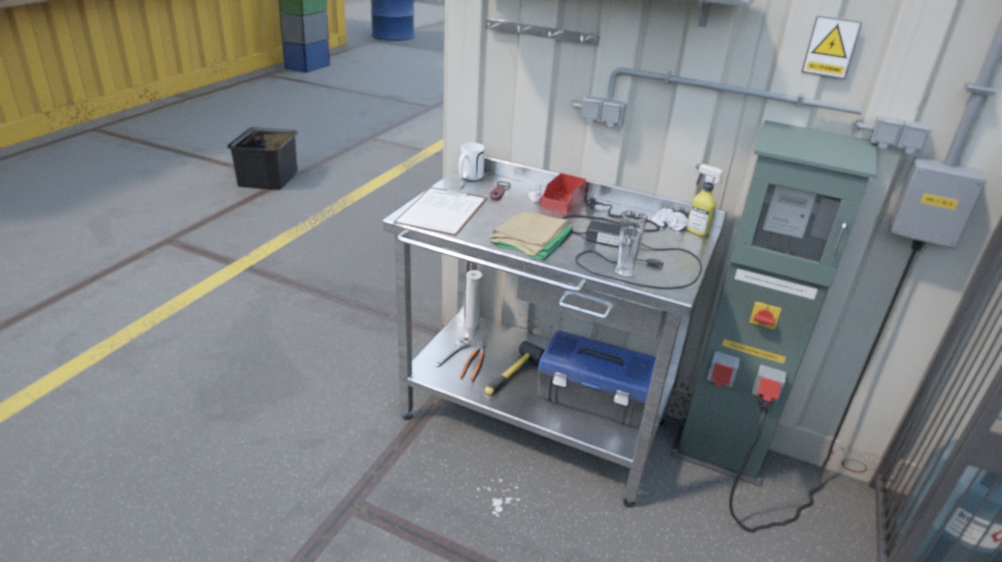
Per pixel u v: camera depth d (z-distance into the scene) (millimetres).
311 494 2240
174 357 2818
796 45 1871
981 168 1800
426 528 2149
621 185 2327
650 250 2034
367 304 3245
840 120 1925
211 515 2141
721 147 2115
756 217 1935
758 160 1858
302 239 3775
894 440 2257
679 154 2168
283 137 4392
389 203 4242
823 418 2396
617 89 2159
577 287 1852
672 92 2102
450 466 2383
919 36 1729
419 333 3064
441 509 2217
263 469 2321
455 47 2342
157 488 2220
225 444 2411
